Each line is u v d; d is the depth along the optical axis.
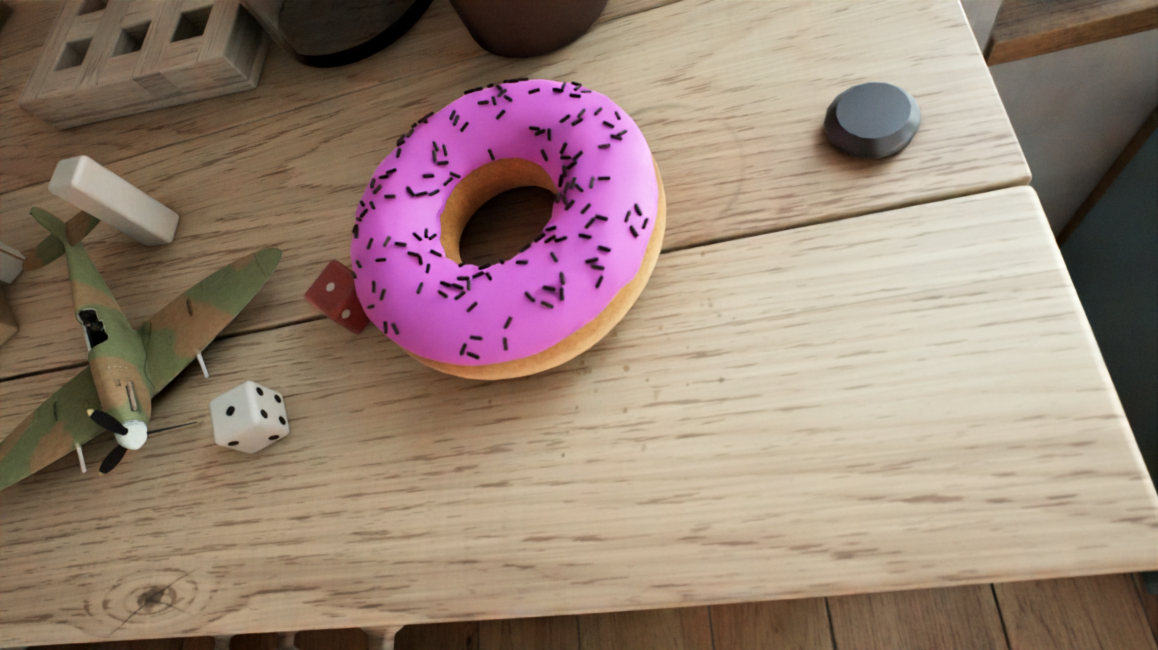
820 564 0.167
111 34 0.316
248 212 0.274
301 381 0.233
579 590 0.181
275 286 0.254
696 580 0.174
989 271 0.183
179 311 0.250
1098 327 0.821
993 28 0.557
